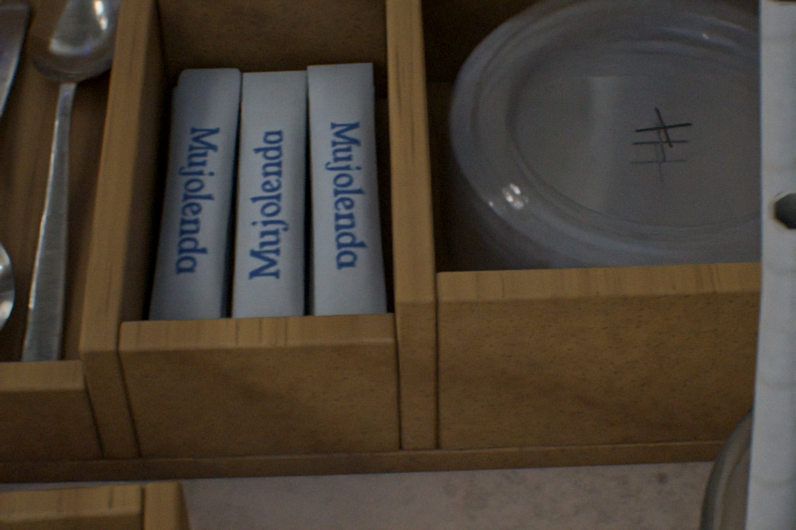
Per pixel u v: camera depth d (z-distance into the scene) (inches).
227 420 15.34
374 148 17.30
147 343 14.65
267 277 16.10
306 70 18.41
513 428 15.54
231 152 17.28
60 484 15.95
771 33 7.69
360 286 16.04
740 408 15.44
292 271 16.17
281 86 17.86
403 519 15.66
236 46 18.15
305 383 15.01
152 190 17.09
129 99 16.59
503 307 14.38
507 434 15.60
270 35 18.06
